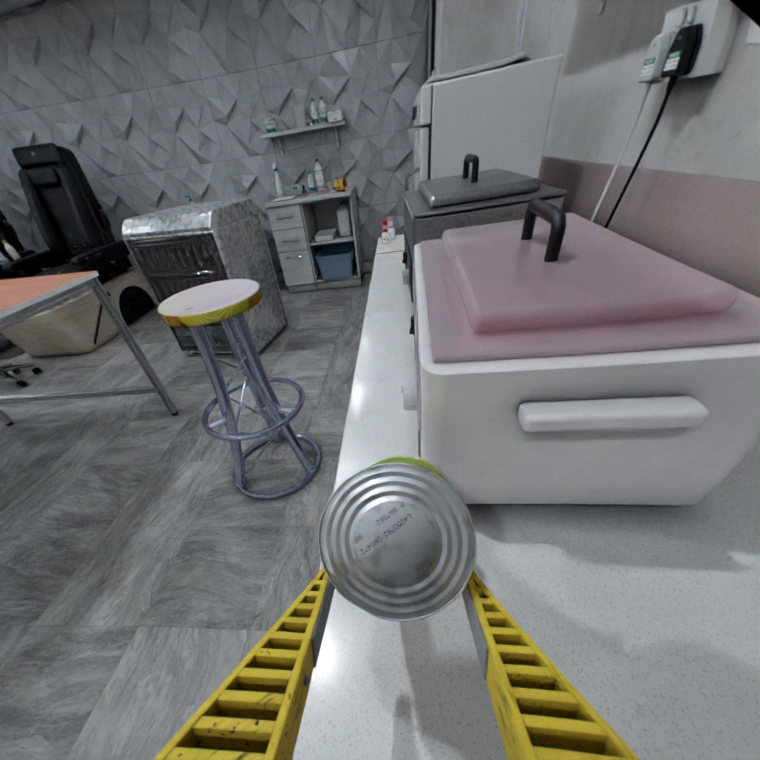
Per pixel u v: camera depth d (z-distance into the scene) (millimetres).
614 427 229
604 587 277
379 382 551
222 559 1364
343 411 2015
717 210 546
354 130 3253
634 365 221
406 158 3374
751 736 209
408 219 689
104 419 2298
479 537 323
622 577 281
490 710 228
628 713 220
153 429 2132
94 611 1270
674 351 224
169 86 3196
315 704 242
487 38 2090
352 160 3399
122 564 1407
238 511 1541
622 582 278
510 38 2085
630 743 211
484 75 747
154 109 3301
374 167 3423
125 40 3044
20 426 2362
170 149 3481
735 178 520
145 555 1426
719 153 544
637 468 279
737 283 516
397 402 504
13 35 3075
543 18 2032
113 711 1027
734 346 219
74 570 1417
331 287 3776
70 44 3093
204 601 1241
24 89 3312
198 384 2503
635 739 212
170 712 1003
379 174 3465
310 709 241
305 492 1576
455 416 263
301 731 233
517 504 345
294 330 3032
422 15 2807
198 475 1757
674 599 265
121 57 3111
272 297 2814
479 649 143
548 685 121
